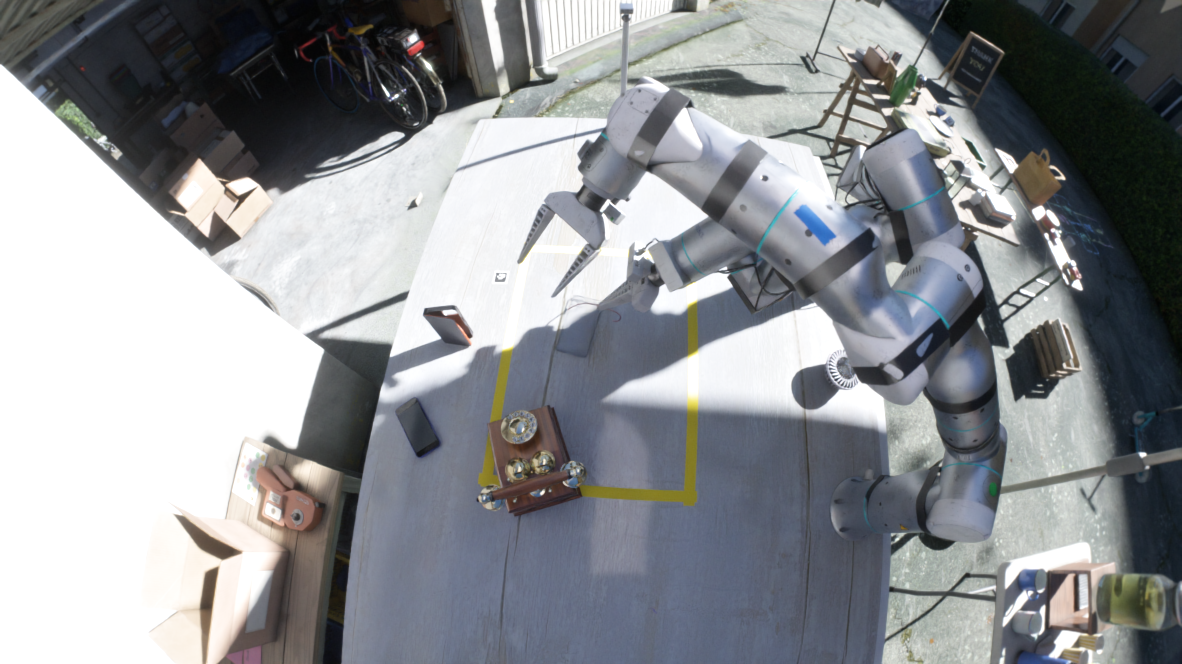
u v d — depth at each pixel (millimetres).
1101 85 2231
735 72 3023
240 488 880
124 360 543
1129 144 2042
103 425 480
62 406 378
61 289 368
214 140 2329
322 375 1399
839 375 857
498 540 787
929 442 1639
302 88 3400
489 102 2825
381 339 1969
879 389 368
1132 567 1009
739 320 987
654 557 766
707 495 816
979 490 396
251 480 893
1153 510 1124
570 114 2698
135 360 576
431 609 717
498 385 932
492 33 2329
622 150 428
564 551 777
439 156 2556
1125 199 2281
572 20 2897
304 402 1293
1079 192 2751
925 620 1249
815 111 2798
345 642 666
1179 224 1558
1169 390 1509
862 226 332
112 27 1912
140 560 525
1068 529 1267
